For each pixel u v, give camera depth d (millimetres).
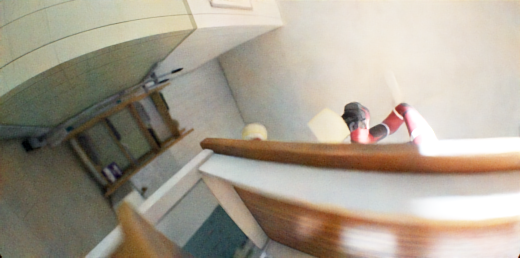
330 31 1799
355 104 522
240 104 3453
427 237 211
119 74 711
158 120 2111
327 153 257
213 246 2243
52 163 567
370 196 188
